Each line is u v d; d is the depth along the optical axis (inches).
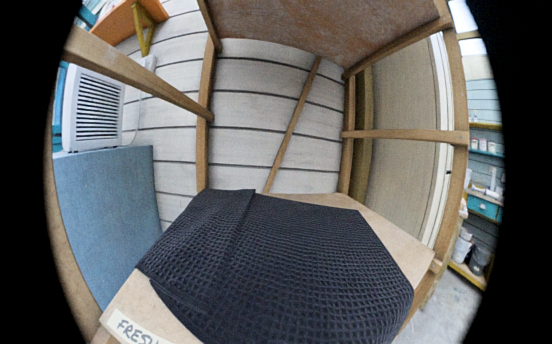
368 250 7.06
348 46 12.26
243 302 4.24
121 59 1.97
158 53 12.98
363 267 5.78
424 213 8.70
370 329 2.57
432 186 7.88
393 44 7.87
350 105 18.83
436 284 10.76
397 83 12.43
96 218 4.39
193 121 16.54
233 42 15.68
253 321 3.54
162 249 5.16
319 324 3.41
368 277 5.03
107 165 6.44
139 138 14.58
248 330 3.19
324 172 21.57
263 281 5.41
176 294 3.38
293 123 18.72
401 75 11.36
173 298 3.29
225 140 17.91
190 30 13.69
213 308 3.65
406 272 4.35
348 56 14.12
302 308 4.15
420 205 9.48
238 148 18.43
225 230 8.41
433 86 6.47
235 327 3.19
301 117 19.39
